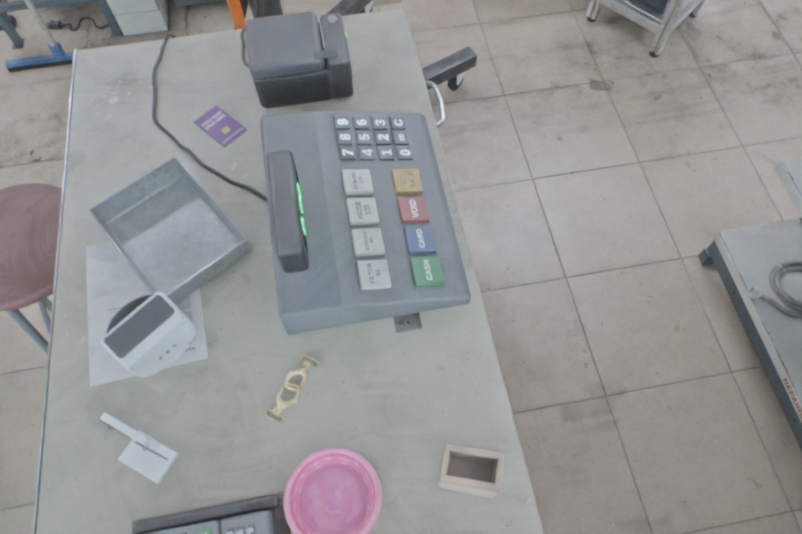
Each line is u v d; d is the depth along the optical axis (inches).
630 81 94.53
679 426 70.44
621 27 99.88
